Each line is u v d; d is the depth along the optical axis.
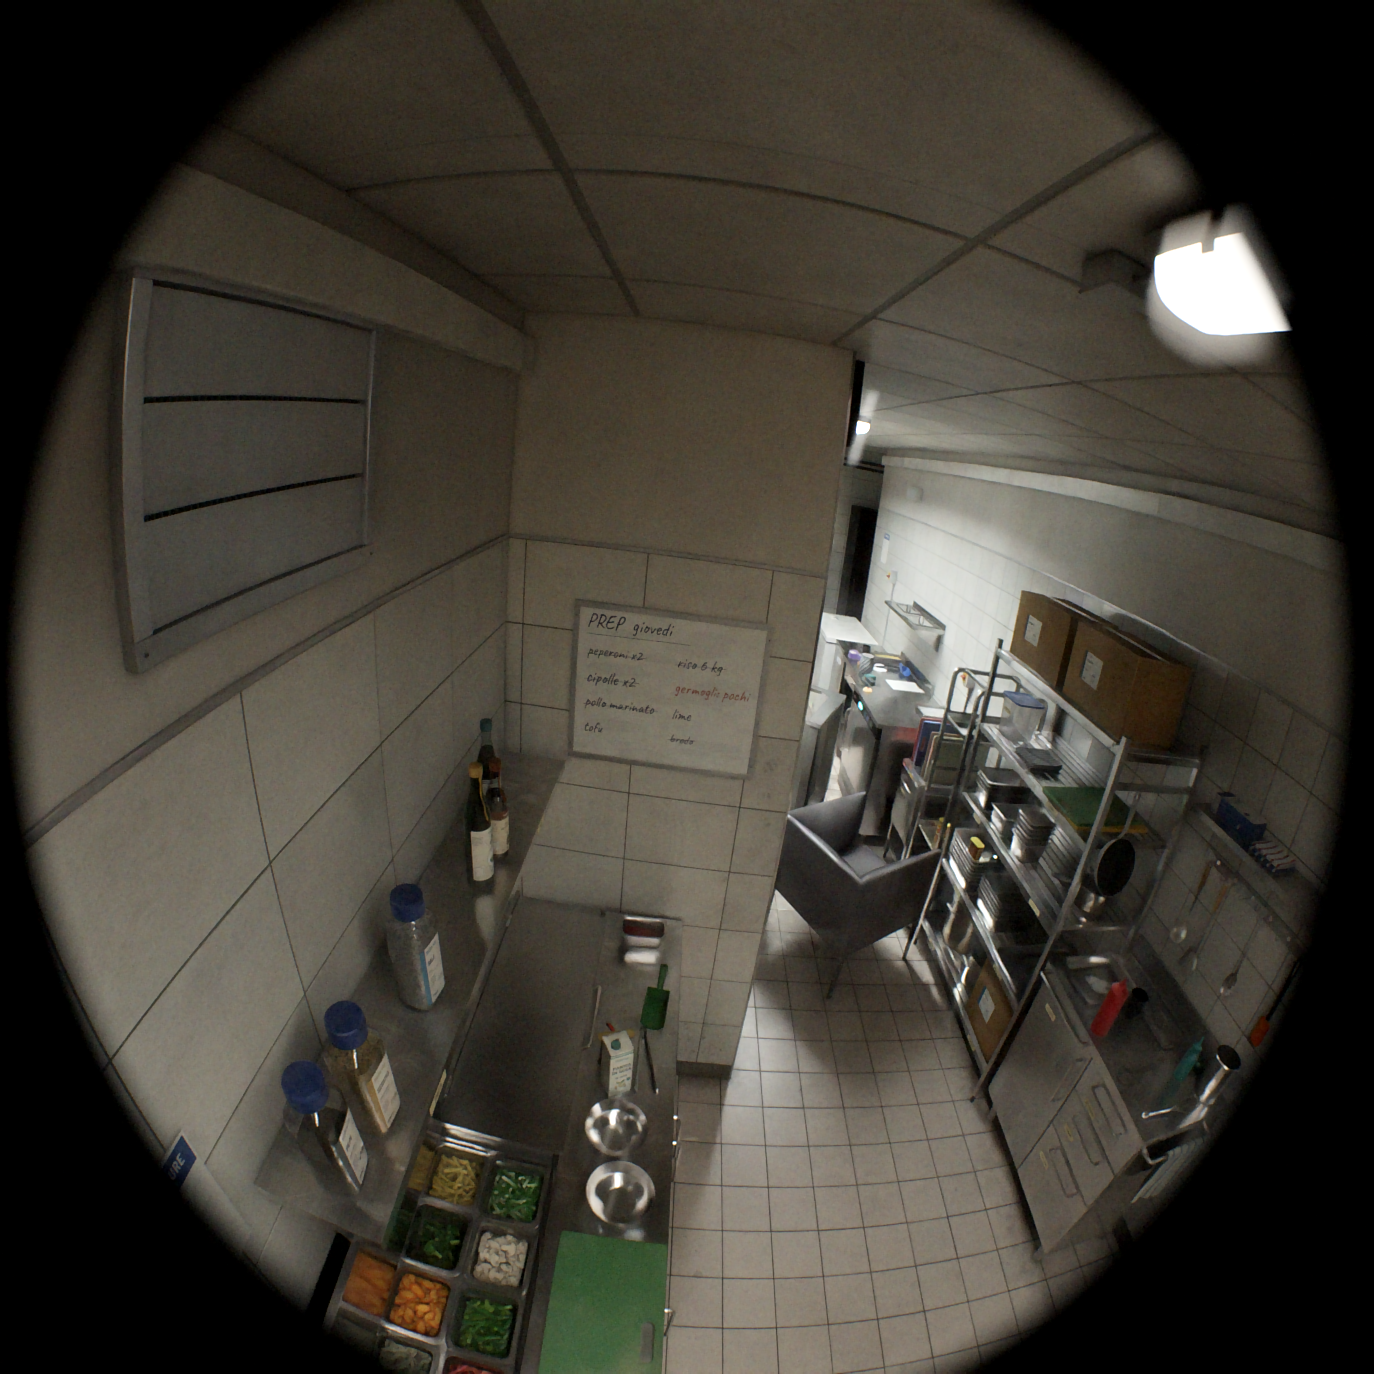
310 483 0.785
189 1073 0.510
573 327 1.688
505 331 1.420
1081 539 2.929
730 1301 1.571
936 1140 2.222
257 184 0.495
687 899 2.241
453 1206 1.131
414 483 1.159
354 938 1.026
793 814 3.385
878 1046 2.764
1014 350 1.180
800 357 1.693
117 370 0.366
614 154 0.628
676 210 0.811
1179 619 2.089
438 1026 0.994
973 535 4.403
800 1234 1.836
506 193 0.760
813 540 1.851
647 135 0.574
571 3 0.327
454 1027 1.001
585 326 1.687
